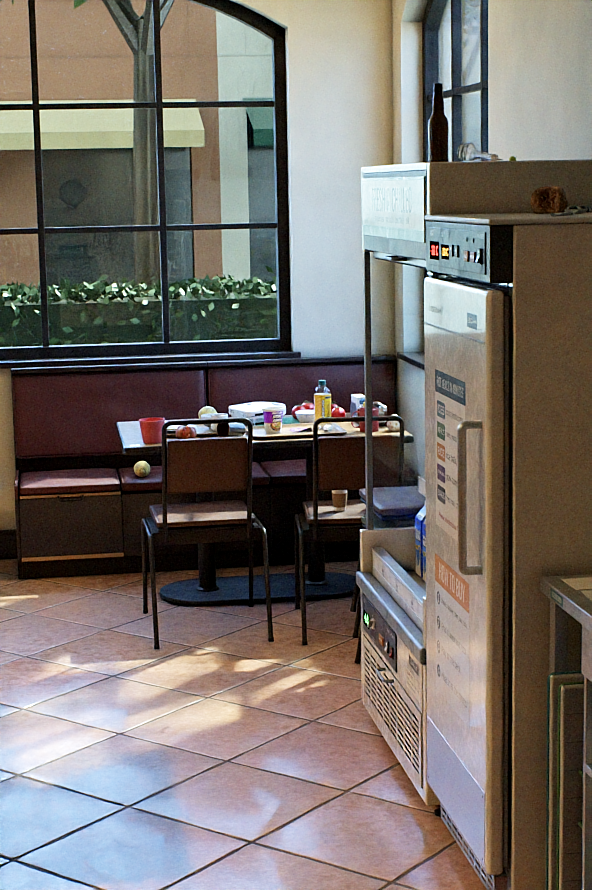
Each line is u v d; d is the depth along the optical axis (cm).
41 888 407.4
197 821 448.9
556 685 361.1
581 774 354.6
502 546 367.0
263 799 464.1
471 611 382.5
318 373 778.4
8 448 768.8
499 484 364.4
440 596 412.9
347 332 785.4
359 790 469.7
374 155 774.3
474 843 388.5
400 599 481.8
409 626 457.9
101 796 468.8
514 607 369.4
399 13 748.7
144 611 670.1
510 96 578.4
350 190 775.1
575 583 357.4
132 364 764.1
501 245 356.3
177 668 592.9
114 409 765.6
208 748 507.4
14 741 517.2
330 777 480.4
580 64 502.2
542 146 544.0
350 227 777.9
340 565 748.9
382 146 774.3
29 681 580.4
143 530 658.6
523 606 369.6
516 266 357.2
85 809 459.1
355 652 608.9
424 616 435.5
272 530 744.5
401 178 447.5
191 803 462.1
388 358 781.8
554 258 358.2
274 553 750.2
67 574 736.8
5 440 768.0
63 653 614.8
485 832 378.3
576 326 361.4
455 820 406.6
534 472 365.1
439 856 422.3
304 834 438.4
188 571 742.9
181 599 682.6
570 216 364.6
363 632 523.1
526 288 358.3
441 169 417.1
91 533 731.7
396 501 554.7
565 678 361.1
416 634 449.6
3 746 512.7
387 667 487.6
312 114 766.8
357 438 611.7
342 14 761.8
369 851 426.3
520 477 364.7
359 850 427.1
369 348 512.3
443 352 398.9
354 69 766.6
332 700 552.4
